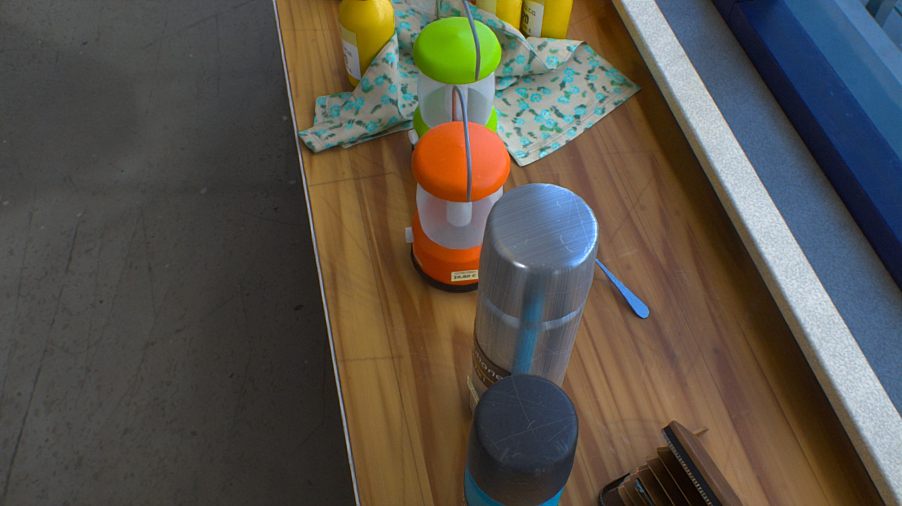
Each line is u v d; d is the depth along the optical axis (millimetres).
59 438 1488
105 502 1422
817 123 813
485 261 518
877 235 752
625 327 775
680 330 774
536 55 920
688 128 852
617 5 978
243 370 1576
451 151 682
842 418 672
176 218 1787
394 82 898
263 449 1484
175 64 2073
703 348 763
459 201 676
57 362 1578
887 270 747
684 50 915
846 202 788
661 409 726
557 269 485
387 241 828
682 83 883
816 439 713
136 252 1732
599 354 758
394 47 902
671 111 946
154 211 1797
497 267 502
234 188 1840
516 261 487
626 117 938
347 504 1428
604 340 766
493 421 462
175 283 1689
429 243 751
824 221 776
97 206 1802
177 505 1421
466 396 730
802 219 777
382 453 698
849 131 806
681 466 637
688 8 958
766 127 847
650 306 789
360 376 739
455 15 937
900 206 751
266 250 1742
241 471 1459
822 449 708
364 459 694
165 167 1872
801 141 837
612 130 925
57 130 1932
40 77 2036
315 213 847
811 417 725
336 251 820
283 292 1681
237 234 1765
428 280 787
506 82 946
